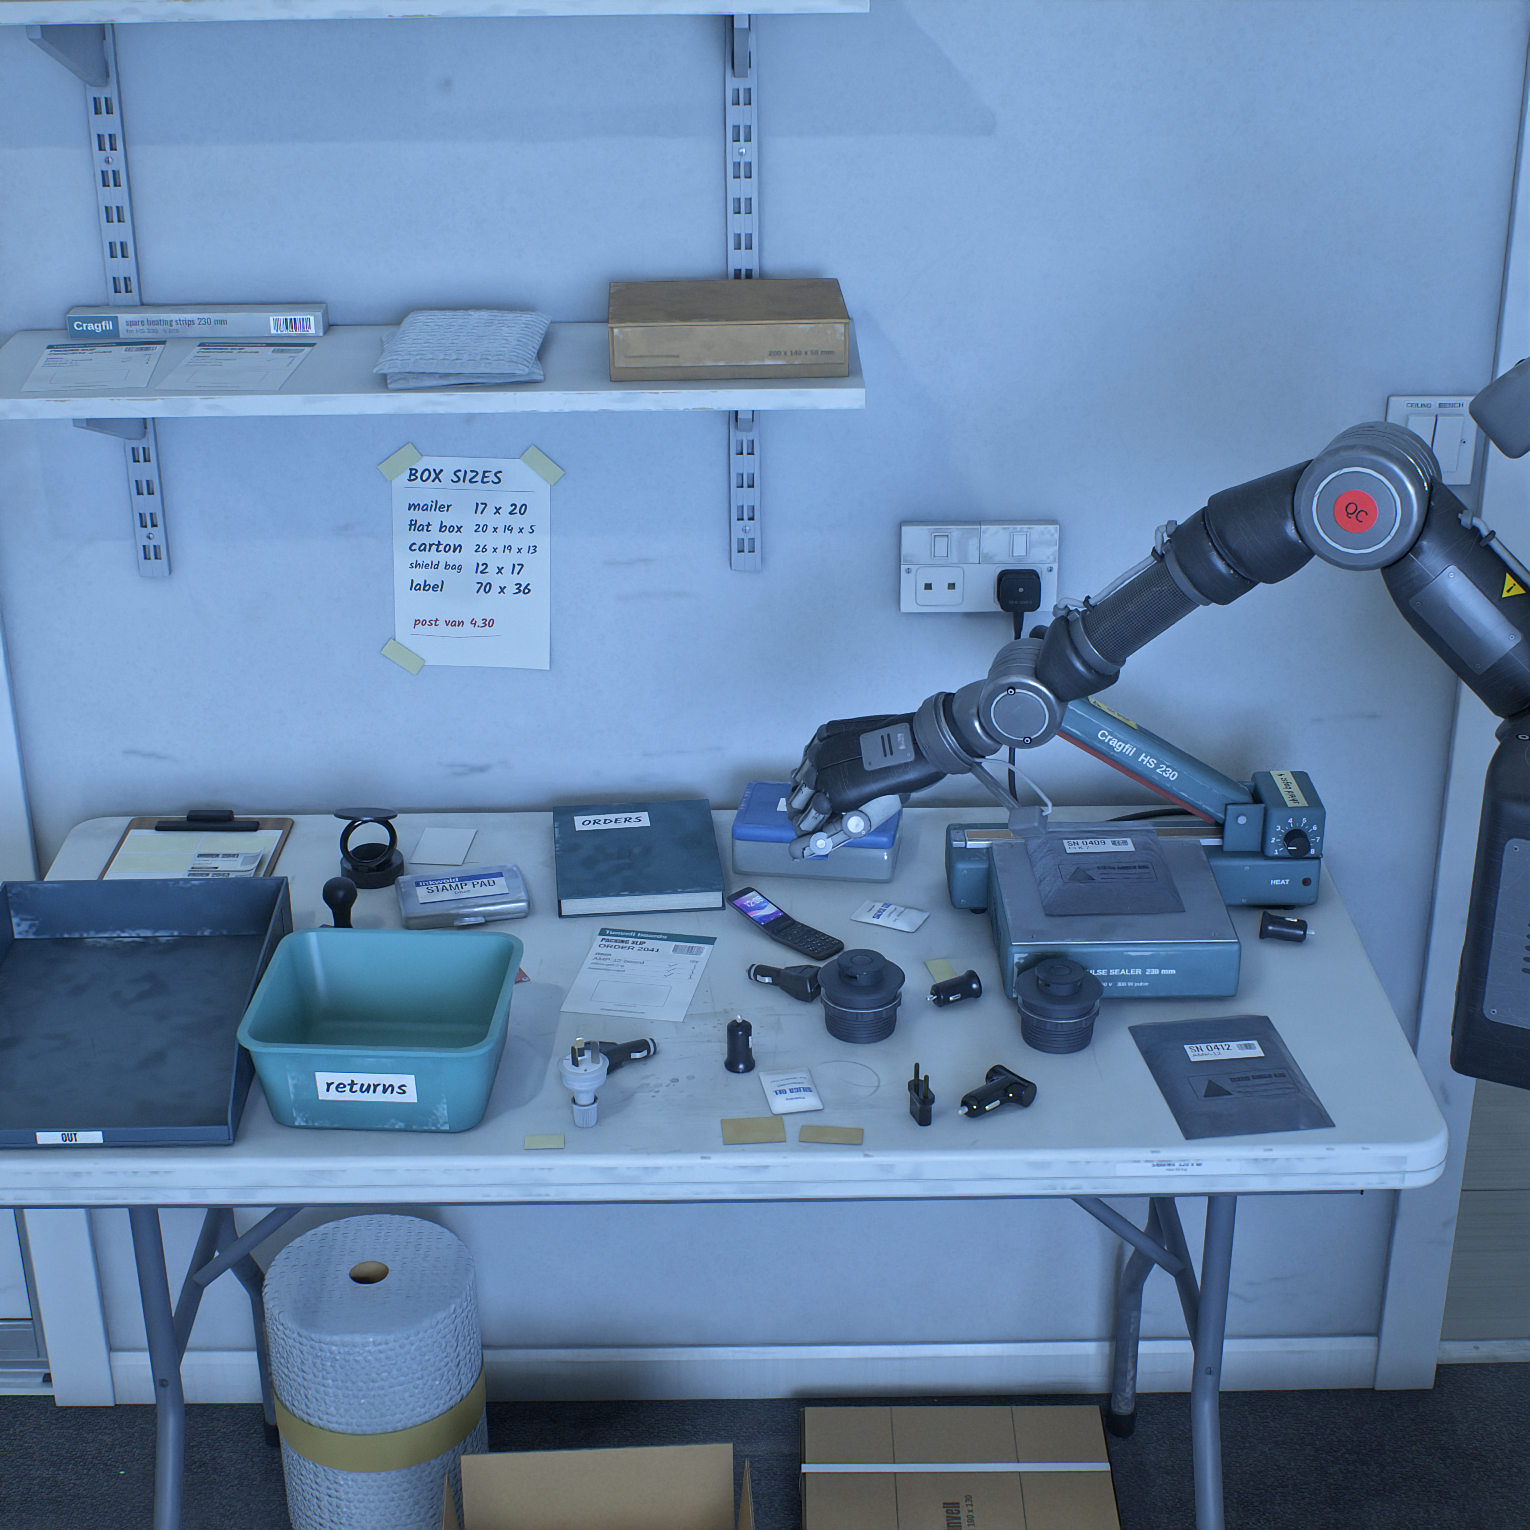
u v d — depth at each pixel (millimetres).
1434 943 2536
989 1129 1927
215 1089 1970
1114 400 2311
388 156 2208
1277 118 2203
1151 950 2071
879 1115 1946
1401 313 2279
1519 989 1565
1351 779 2477
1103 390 2307
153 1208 2111
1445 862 2498
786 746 2455
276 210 2227
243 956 2166
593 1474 2367
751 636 2405
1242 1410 2750
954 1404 2765
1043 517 2358
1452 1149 2642
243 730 2440
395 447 2321
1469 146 2215
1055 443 2328
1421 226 2245
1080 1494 2564
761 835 2295
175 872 2321
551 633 2402
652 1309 2738
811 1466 2605
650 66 2178
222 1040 2038
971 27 2168
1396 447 1700
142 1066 2002
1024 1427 2661
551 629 2400
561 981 2139
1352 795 2485
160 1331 2159
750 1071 2006
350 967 2052
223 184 2216
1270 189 2230
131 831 2400
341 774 2461
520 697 2429
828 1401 2771
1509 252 2243
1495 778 1550
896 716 1949
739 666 2418
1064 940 2073
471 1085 1899
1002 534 2348
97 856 2360
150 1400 2769
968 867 2219
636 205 2230
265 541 2359
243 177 2214
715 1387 2769
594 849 2320
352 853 2308
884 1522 2529
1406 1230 2685
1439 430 2309
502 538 2358
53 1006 2089
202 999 2098
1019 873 2183
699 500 2347
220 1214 2401
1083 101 2195
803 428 2319
